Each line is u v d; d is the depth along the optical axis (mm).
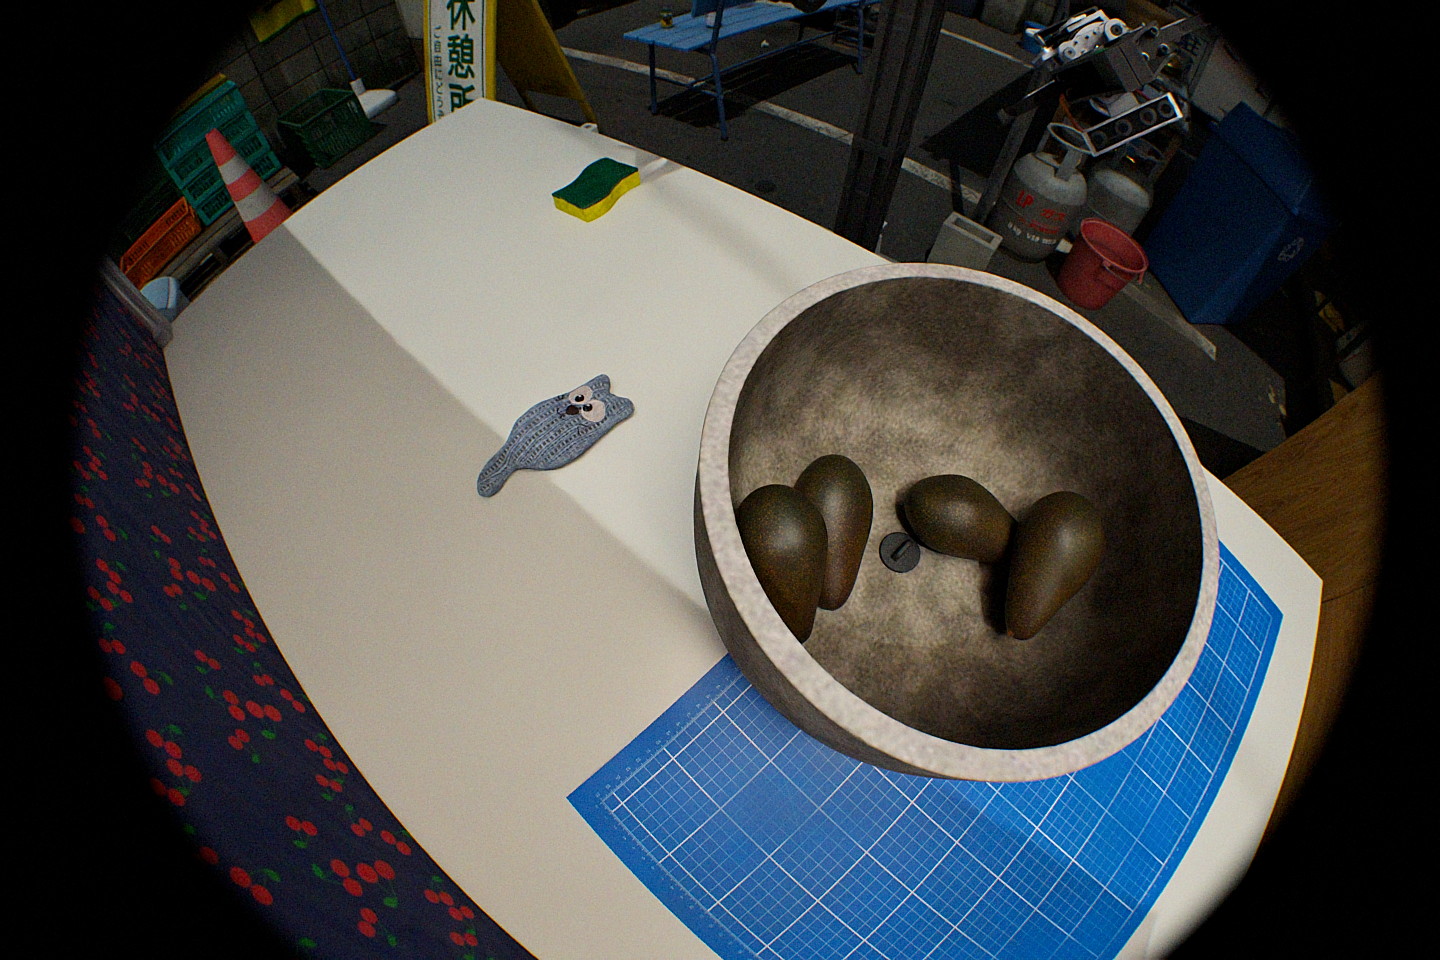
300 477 421
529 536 402
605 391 442
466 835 293
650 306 519
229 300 549
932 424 420
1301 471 807
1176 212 1463
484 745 325
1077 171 1370
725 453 236
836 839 299
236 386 475
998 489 399
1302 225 987
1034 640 332
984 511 330
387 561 387
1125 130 297
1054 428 352
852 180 647
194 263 1524
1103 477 318
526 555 394
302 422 450
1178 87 1648
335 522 401
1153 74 164
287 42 1767
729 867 291
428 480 423
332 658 346
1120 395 280
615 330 503
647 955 260
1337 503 672
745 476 380
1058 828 293
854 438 424
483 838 294
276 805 202
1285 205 961
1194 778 297
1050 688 286
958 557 355
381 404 460
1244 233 1178
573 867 289
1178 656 185
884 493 403
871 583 368
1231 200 1187
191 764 163
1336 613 607
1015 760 171
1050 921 257
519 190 625
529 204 608
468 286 536
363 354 491
